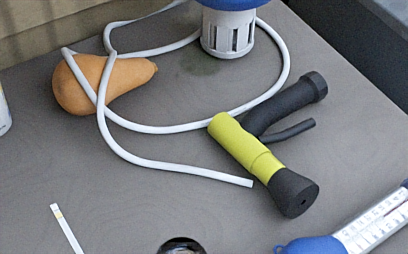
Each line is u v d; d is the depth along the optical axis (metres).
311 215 0.607
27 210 0.605
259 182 0.632
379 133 0.677
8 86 0.713
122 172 0.637
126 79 0.677
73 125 0.677
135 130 0.660
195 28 0.785
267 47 0.765
